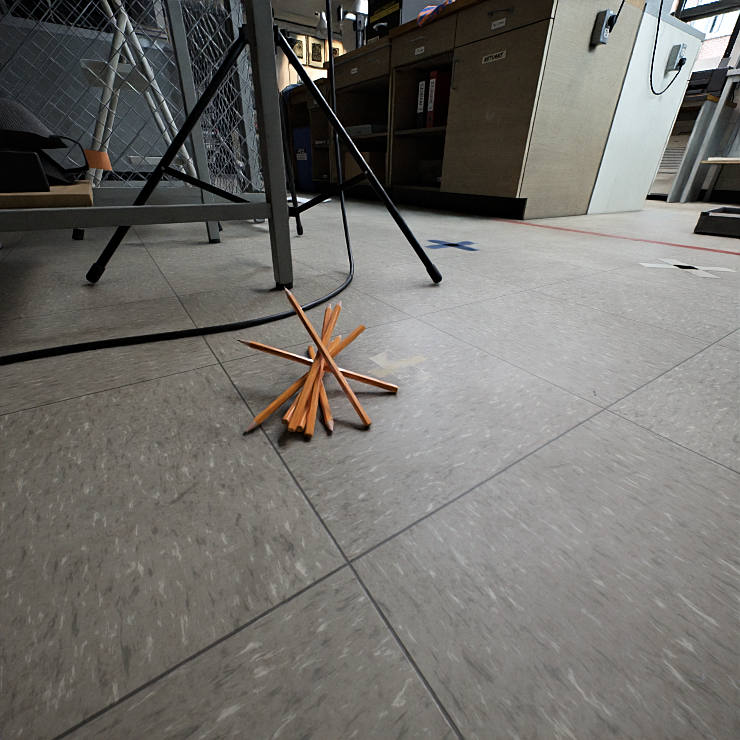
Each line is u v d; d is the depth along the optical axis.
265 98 0.563
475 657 0.180
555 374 0.434
